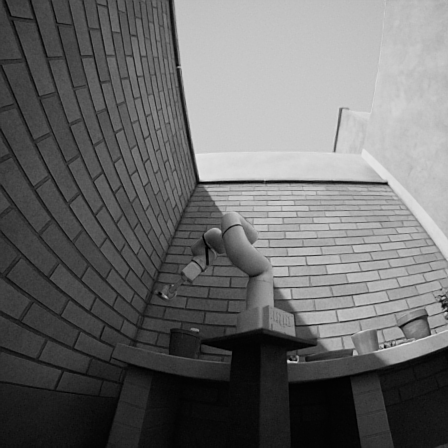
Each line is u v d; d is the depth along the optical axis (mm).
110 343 596
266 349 378
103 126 636
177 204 1452
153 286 1028
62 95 411
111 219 721
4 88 231
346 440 343
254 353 370
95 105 570
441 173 1110
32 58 277
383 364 423
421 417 415
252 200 1687
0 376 184
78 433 300
